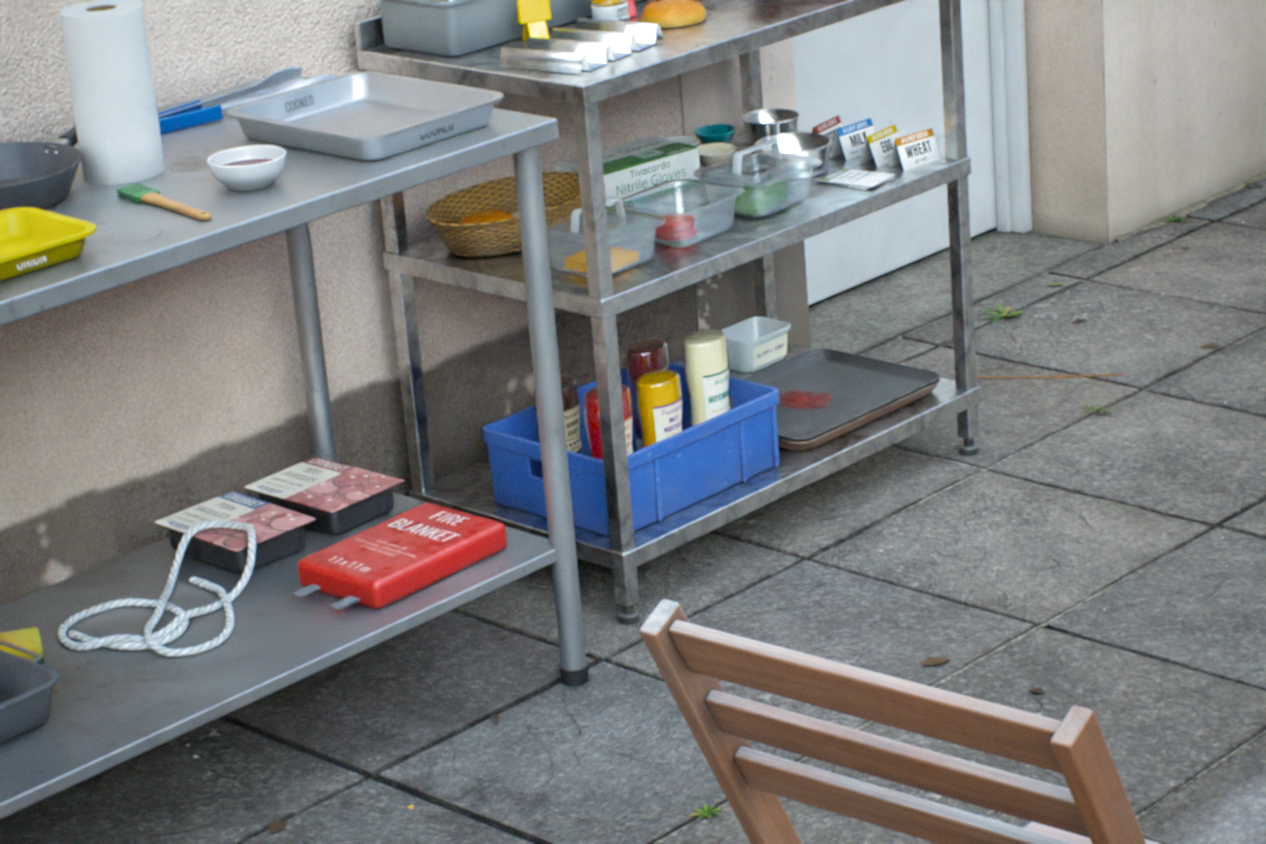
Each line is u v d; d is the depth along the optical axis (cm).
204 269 466.7
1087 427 539.6
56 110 441.5
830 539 500.2
